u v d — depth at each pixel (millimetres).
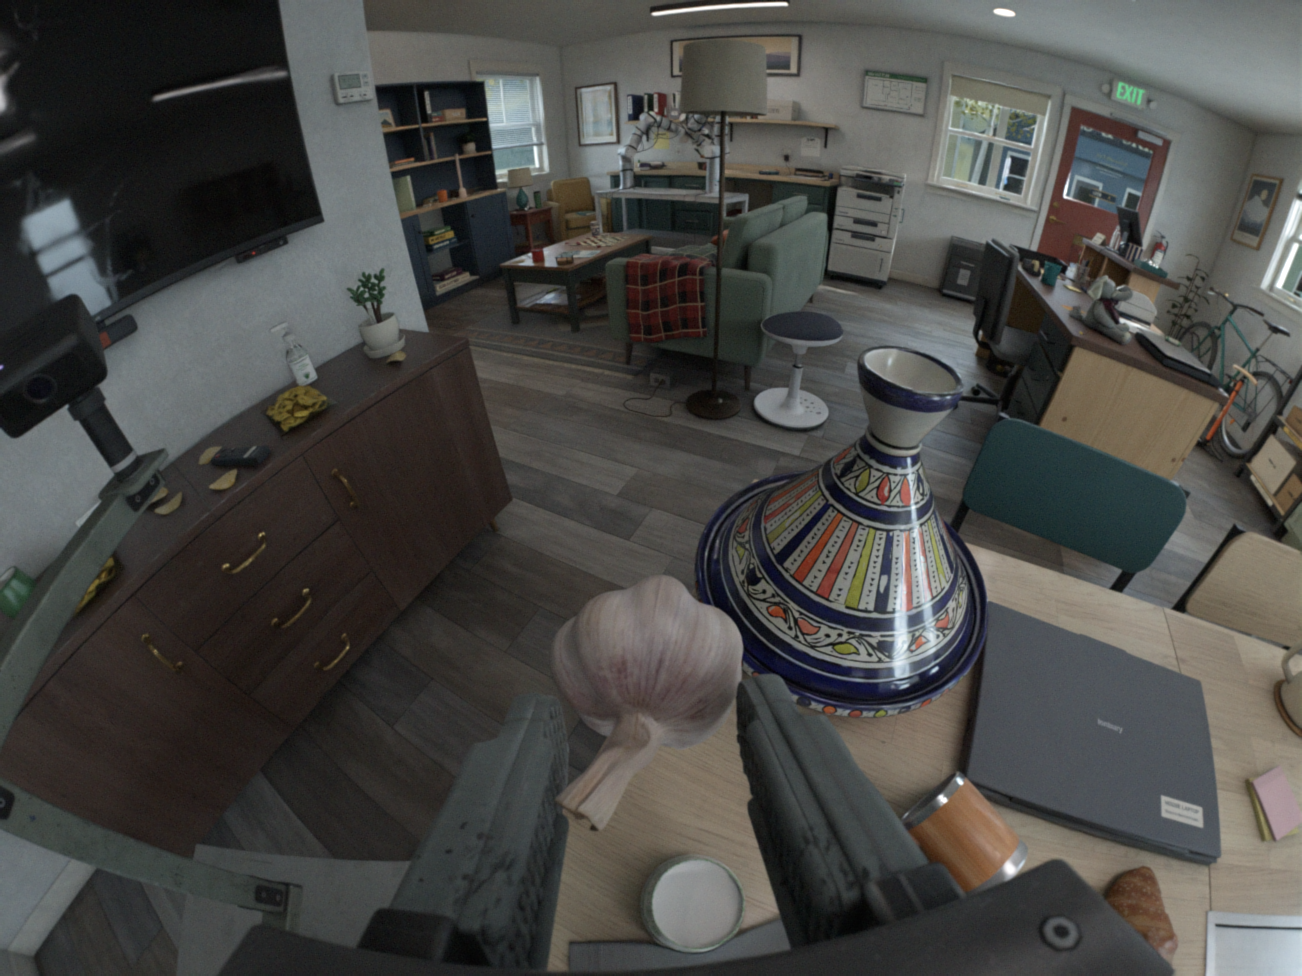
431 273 3804
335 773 938
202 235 654
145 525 613
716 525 489
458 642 1268
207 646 670
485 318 3285
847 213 3512
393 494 1071
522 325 3114
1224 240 2236
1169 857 232
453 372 1139
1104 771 296
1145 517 594
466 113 3359
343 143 915
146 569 539
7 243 290
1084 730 330
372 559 1055
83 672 428
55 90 246
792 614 362
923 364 318
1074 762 309
